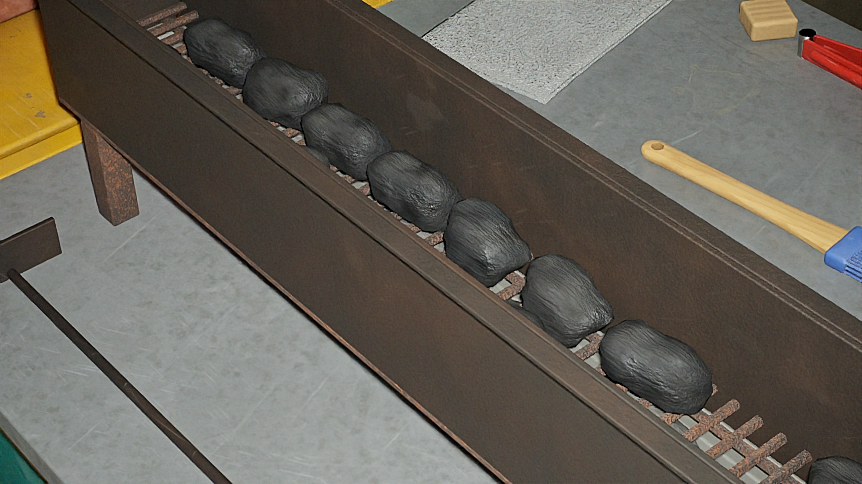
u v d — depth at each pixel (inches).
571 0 47.71
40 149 43.17
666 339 28.99
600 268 30.98
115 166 39.59
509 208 32.60
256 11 37.48
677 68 45.29
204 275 39.10
